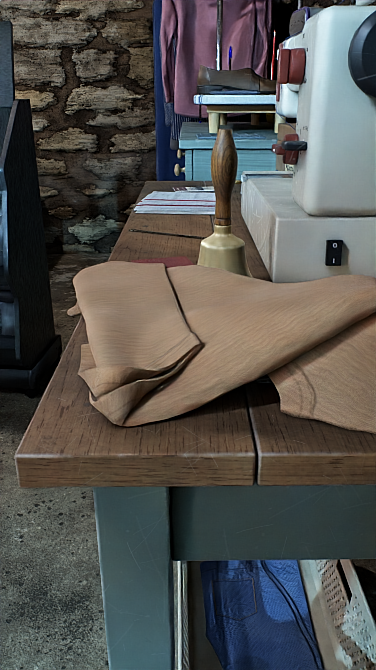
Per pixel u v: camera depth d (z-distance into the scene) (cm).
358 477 32.2
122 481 32.1
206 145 134.1
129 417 34.0
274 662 96.6
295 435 33.2
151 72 313.7
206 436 33.1
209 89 168.7
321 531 41.0
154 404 34.8
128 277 54.2
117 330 42.0
